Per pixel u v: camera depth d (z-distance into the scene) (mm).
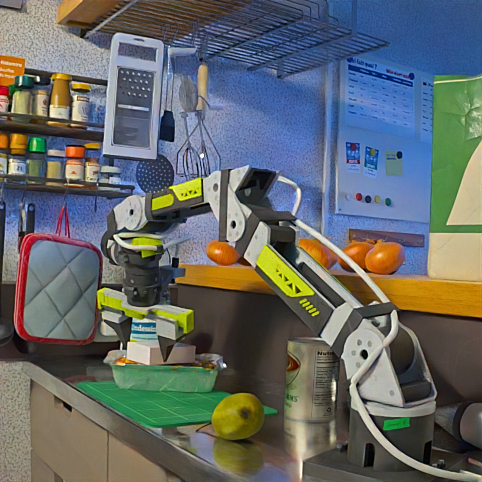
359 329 712
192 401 1038
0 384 1357
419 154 2046
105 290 1157
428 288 933
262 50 1543
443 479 660
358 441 688
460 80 1009
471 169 961
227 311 1401
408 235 2013
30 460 1390
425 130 2062
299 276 788
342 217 1879
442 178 1023
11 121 1263
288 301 796
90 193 1408
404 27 2029
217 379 1254
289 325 1223
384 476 649
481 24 2263
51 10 1409
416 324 967
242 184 880
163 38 1399
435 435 870
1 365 1359
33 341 1245
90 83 1433
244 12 1297
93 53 1468
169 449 806
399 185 1995
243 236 863
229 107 1670
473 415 783
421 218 2051
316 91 1825
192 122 1612
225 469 709
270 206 916
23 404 1385
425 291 937
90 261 1375
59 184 1348
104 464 1026
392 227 1991
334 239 1863
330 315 749
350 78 1884
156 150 1340
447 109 1017
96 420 1011
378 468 668
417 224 2054
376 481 641
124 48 1510
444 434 875
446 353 915
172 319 1077
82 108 1366
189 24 1382
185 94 1351
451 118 1009
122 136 1306
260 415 816
